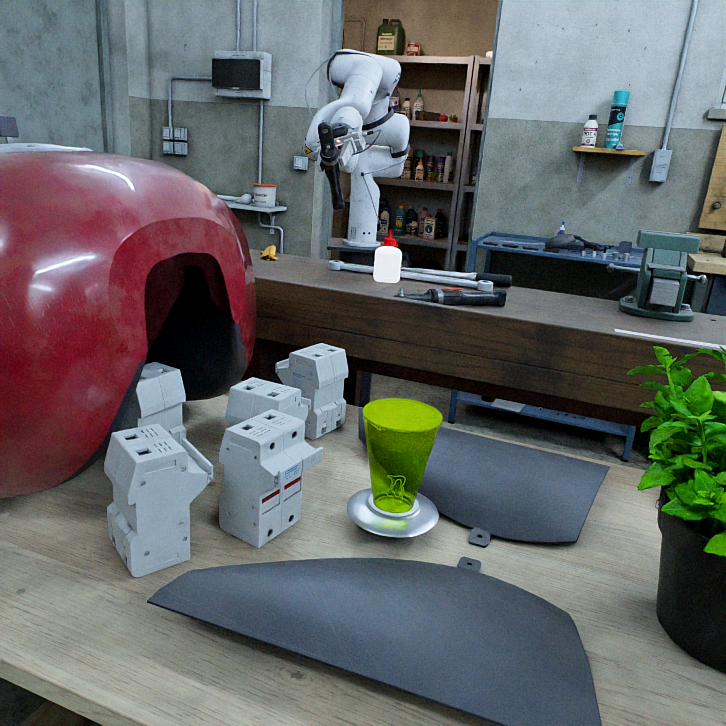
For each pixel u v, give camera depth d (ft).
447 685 1.458
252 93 10.631
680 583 1.740
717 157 8.545
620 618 1.893
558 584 2.026
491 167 9.796
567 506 2.332
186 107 11.469
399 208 16.399
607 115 9.011
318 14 10.128
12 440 1.881
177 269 2.232
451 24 15.578
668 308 4.302
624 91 8.594
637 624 1.874
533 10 8.992
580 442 9.196
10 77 9.545
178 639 1.679
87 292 1.883
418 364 3.282
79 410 1.931
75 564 1.938
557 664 1.535
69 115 10.684
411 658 1.513
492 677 1.476
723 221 8.724
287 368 2.889
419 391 10.708
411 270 5.217
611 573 2.104
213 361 2.747
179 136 11.498
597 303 4.682
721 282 7.721
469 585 1.828
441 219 16.547
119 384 2.025
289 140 10.908
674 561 1.756
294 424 2.112
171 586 1.701
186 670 1.583
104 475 2.458
